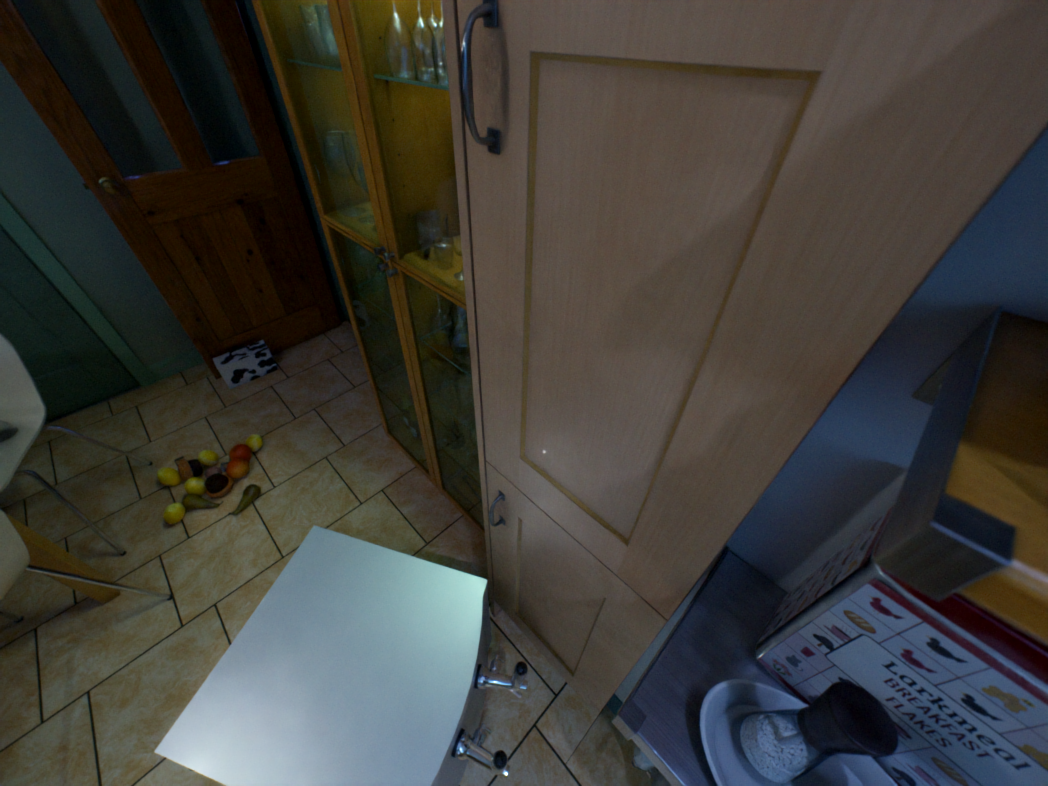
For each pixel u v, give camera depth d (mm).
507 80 361
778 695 417
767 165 259
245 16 1694
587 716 1189
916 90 199
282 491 1748
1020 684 269
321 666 867
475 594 974
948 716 315
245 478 1795
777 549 497
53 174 1679
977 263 271
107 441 1951
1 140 1563
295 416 2069
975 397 212
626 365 427
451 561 1528
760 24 227
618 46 283
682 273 334
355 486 1767
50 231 1745
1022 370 228
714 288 321
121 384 2167
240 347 2187
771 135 250
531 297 487
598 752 1133
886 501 380
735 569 534
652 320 377
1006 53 178
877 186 222
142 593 1356
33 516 1670
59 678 1274
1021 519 163
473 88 393
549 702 1214
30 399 1471
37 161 1638
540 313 489
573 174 366
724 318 319
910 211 218
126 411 2095
